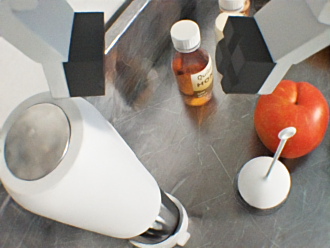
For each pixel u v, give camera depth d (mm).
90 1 307
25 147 106
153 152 356
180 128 364
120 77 353
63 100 114
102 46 67
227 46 82
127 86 375
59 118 110
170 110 378
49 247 323
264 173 256
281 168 262
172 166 344
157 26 378
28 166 102
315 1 56
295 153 279
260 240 286
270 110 278
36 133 107
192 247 298
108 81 335
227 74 83
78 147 103
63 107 112
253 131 344
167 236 264
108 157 114
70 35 67
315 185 299
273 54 72
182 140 356
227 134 348
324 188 295
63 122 108
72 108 111
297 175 309
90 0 307
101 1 323
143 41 365
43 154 103
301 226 283
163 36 403
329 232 270
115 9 351
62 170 100
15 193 100
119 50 329
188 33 277
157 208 194
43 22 57
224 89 86
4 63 241
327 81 353
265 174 255
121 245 312
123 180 131
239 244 289
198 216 312
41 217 314
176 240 282
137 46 358
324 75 357
